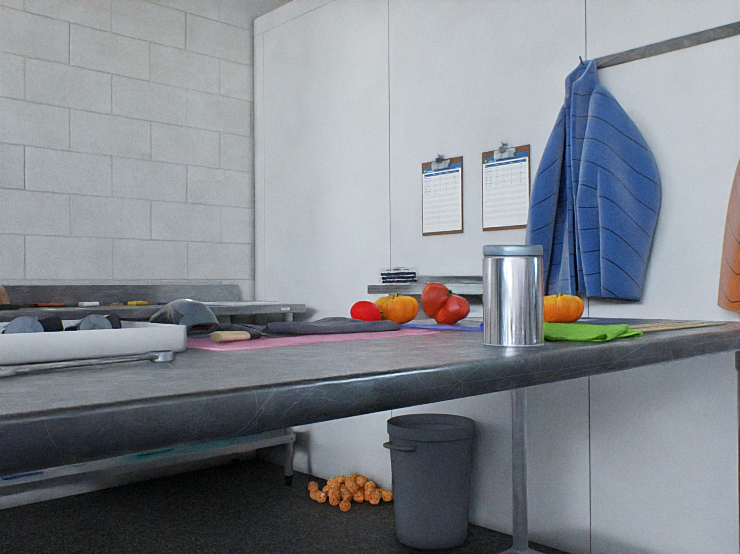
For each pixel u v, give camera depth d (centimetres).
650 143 239.3
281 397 63.5
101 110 351.6
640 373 241.9
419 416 295.5
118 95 357.5
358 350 95.1
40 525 296.7
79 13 344.8
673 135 233.7
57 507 320.9
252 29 411.7
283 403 63.7
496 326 99.8
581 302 150.6
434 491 264.0
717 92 223.6
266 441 343.3
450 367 79.0
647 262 240.1
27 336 80.5
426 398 76.3
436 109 309.0
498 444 285.0
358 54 345.6
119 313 290.7
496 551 264.1
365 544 272.2
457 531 268.1
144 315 298.0
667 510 235.2
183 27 382.1
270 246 399.1
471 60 294.9
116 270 355.9
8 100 322.9
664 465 235.9
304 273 376.6
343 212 353.7
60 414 50.7
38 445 49.6
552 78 266.9
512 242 280.1
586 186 234.9
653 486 238.6
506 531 282.2
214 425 58.9
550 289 258.8
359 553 263.1
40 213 331.7
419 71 316.3
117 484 354.6
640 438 241.9
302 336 119.4
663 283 236.1
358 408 69.7
